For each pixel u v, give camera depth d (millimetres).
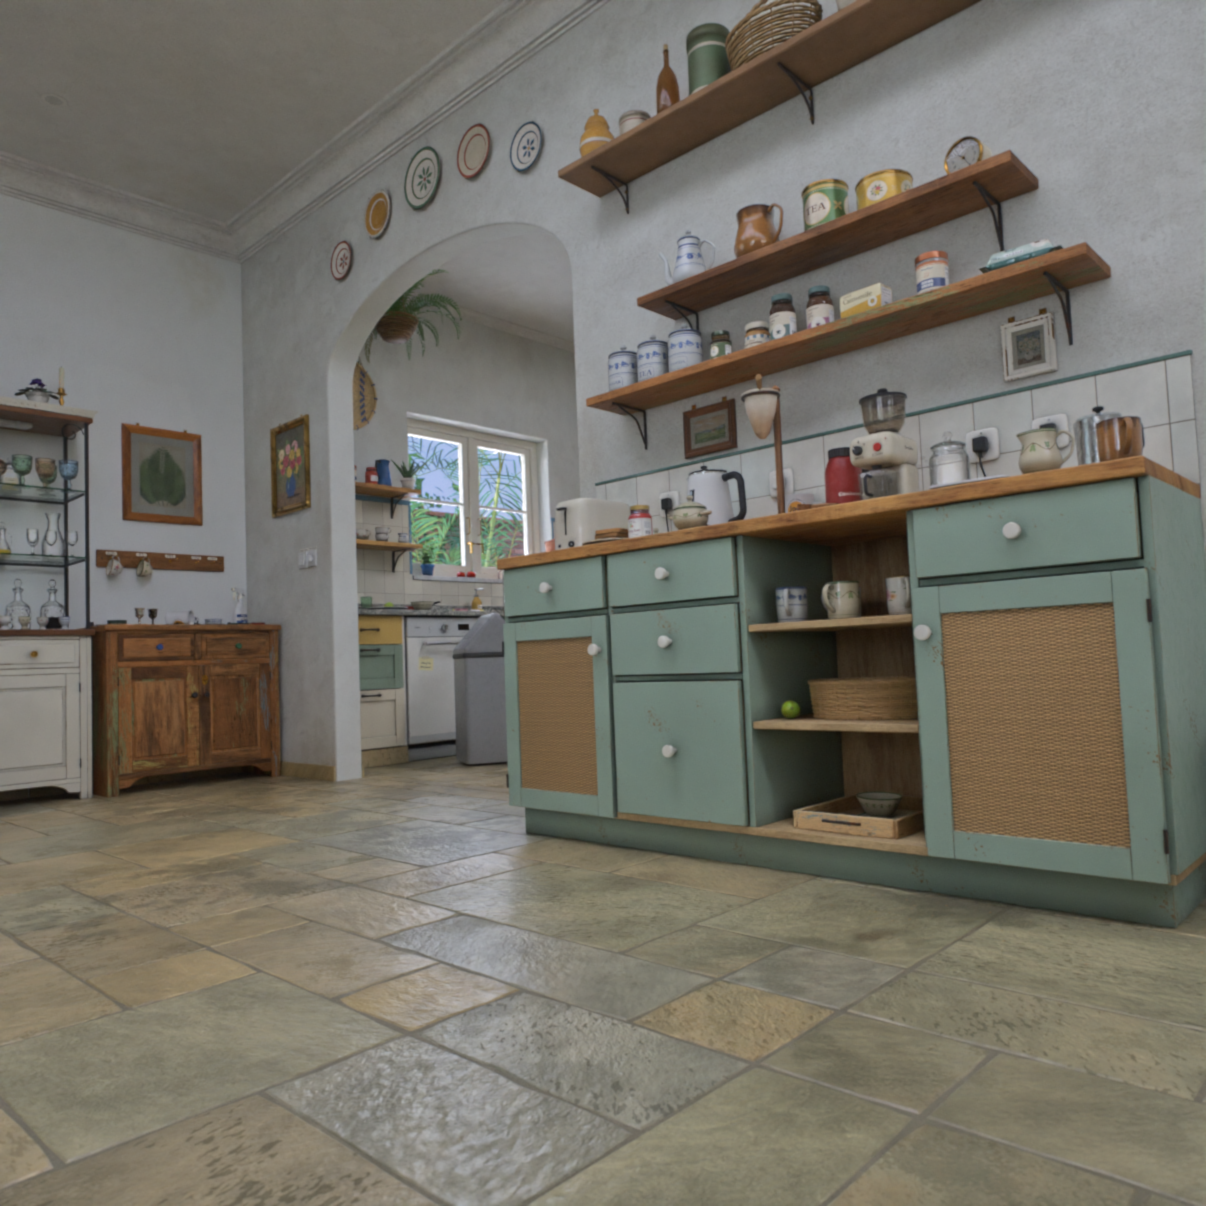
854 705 2269
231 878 2510
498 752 5109
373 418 6059
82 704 4352
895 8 2472
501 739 5120
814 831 2273
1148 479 1755
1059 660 1848
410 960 1743
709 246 3073
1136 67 2203
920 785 2531
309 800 3979
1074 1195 919
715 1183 965
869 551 2645
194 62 3862
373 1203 954
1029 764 1884
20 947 1933
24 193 4624
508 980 1611
